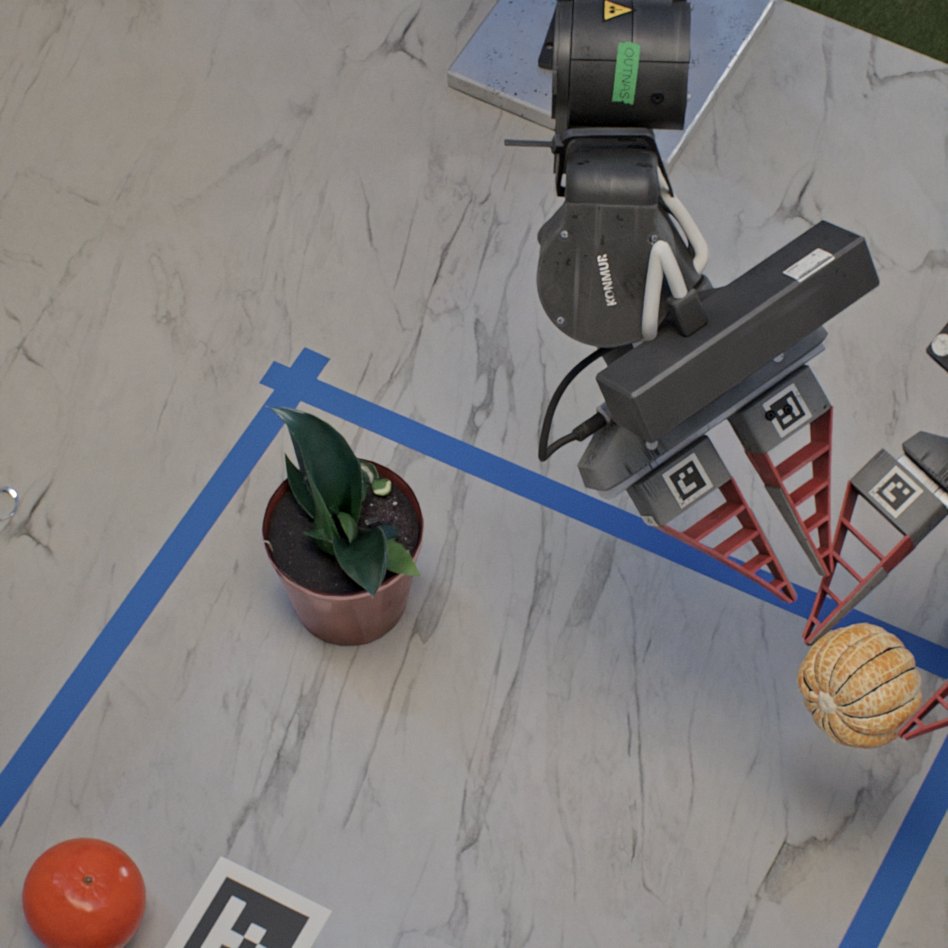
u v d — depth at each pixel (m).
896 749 1.321
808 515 1.396
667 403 1.016
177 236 1.502
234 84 1.563
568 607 1.367
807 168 1.523
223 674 1.349
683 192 1.515
